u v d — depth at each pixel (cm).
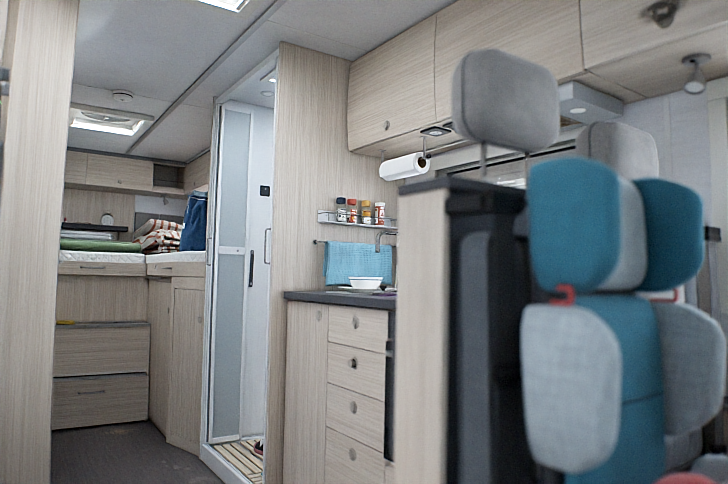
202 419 271.3
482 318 83.0
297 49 218.7
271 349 205.7
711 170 134.5
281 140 212.6
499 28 158.9
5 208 150.6
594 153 118.4
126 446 285.0
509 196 80.0
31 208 160.4
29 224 159.7
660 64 128.3
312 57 222.7
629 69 132.3
